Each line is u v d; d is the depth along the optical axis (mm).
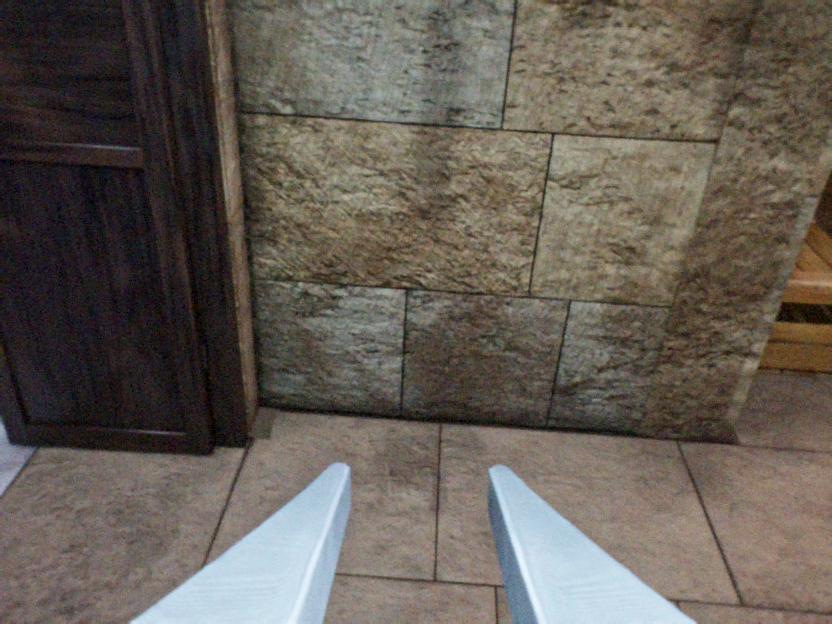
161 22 1234
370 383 1823
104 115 1293
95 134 1312
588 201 1538
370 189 1547
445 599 1409
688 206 1531
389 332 1739
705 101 1418
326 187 1550
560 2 1335
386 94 1441
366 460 1734
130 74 1243
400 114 1461
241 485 1641
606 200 1535
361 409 1871
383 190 1546
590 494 1677
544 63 1392
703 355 1726
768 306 1650
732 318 1669
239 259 1565
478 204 1555
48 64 1249
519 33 1368
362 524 1561
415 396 1838
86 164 1343
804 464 1811
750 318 1666
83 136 1315
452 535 1548
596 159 1488
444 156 1500
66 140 1320
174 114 1317
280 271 1665
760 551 1559
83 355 1575
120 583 1402
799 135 1440
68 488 1607
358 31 1382
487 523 1582
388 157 1507
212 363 1612
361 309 1708
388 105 1453
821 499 1707
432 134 1478
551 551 123
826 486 1746
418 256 1626
